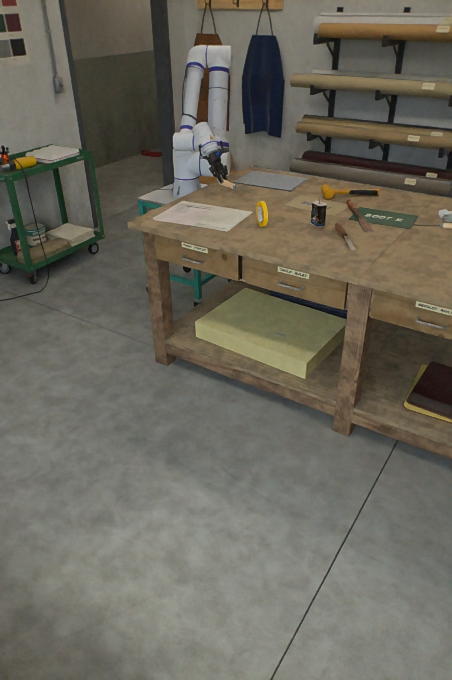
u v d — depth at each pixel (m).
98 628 1.804
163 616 1.837
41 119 4.109
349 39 4.420
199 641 1.764
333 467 2.407
